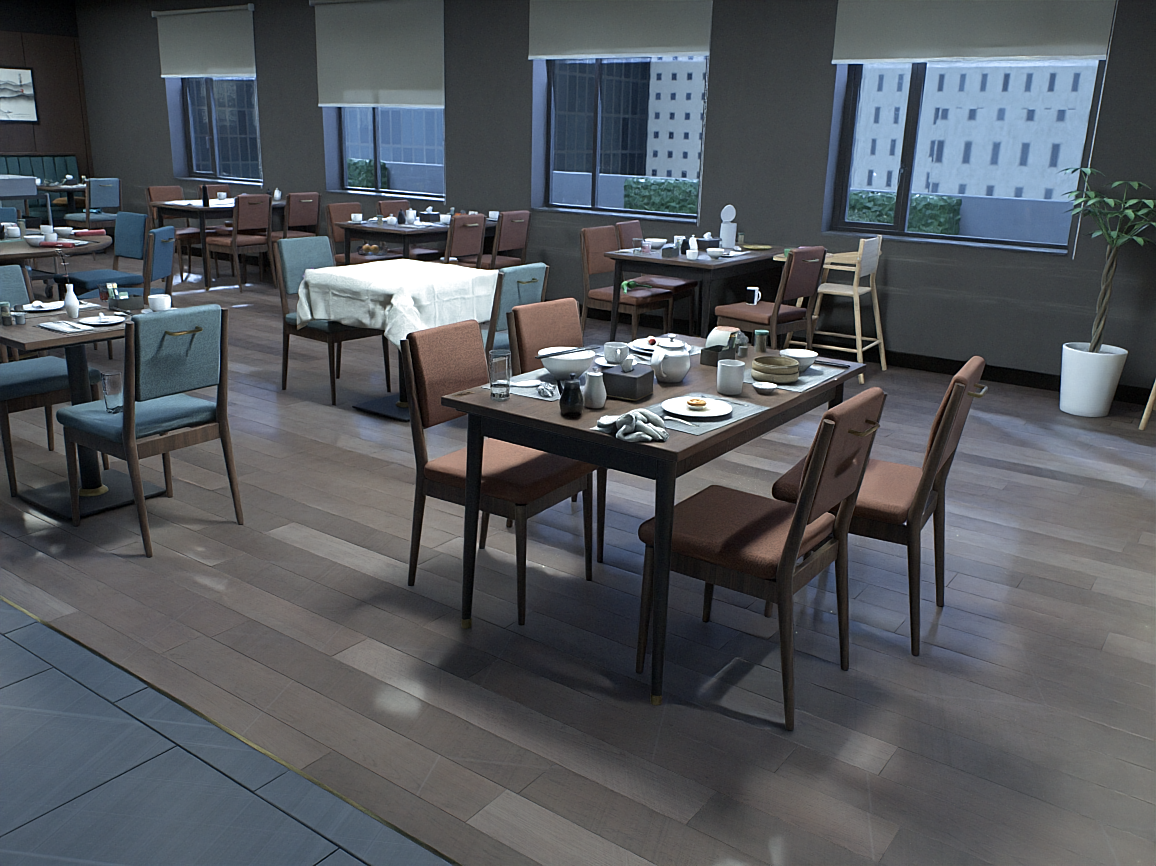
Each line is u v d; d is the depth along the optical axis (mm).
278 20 9707
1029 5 5877
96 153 12110
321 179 9849
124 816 2227
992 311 6400
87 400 3959
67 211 11492
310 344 7022
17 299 4344
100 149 12039
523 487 2998
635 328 6581
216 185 10158
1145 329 5913
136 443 3489
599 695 2755
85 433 3603
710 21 7070
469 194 8767
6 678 2758
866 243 6249
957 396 2773
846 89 6830
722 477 4535
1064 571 3638
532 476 3082
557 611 3228
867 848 2190
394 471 4492
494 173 8549
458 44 8469
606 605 3279
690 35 7183
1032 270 6206
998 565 3674
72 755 2433
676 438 2550
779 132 6972
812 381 3177
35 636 2985
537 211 8369
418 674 2835
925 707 2741
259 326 7587
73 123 11926
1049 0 5812
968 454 4968
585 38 7702
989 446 5108
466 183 8759
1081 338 6128
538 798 2324
